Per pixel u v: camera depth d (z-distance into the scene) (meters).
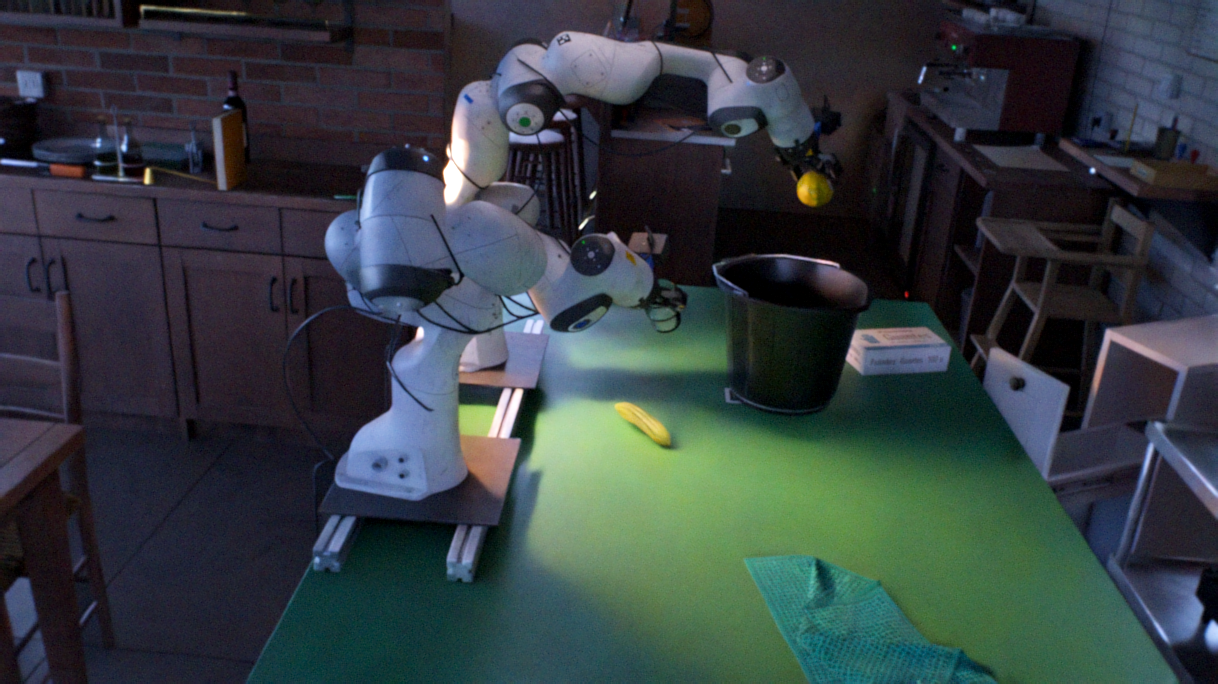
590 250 1.611
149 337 3.345
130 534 2.992
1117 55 4.119
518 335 2.402
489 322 1.650
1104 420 2.808
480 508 1.711
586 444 2.032
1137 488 2.158
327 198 3.112
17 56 3.461
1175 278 3.506
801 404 2.181
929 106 4.850
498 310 1.659
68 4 3.188
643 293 1.731
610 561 1.674
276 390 3.376
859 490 1.930
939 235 4.600
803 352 2.114
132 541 2.961
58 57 3.453
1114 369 2.744
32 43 3.444
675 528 1.774
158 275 3.252
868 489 1.935
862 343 2.431
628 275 1.650
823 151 6.527
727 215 6.539
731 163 6.598
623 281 1.648
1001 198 3.913
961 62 4.741
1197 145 3.431
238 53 3.404
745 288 2.325
